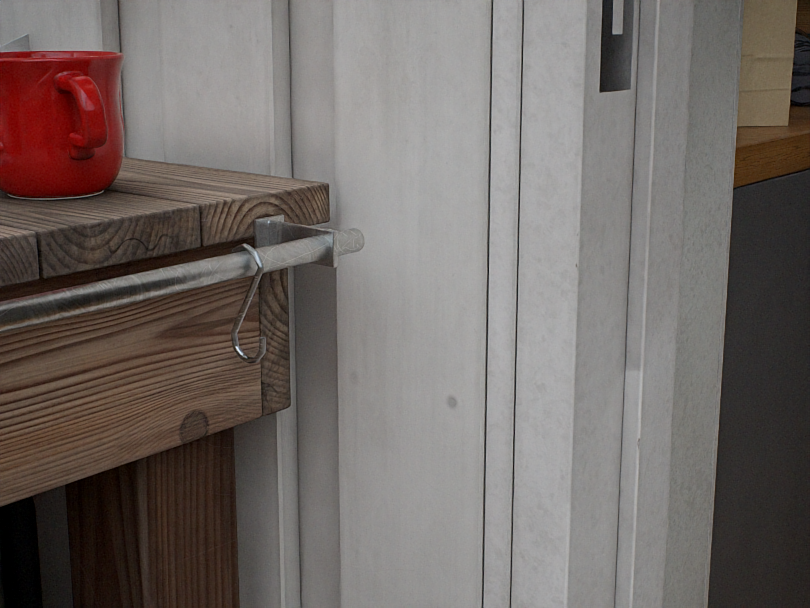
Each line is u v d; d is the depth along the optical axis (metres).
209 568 0.954
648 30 0.809
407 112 0.862
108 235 0.761
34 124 0.803
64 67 0.797
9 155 0.810
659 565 0.923
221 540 0.959
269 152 0.951
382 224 0.894
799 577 1.399
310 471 1.019
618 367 0.861
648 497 0.893
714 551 1.213
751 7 1.250
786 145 1.200
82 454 0.810
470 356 0.866
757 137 1.177
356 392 0.940
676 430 1.044
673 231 0.862
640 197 0.835
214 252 0.870
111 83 0.830
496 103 0.816
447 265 0.864
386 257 0.897
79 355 0.796
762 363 1.233
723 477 1.203
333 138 0.938
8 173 0.816
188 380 0.870
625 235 0.841
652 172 0.828
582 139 0.784
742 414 1.215
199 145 0.999
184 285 0.738
